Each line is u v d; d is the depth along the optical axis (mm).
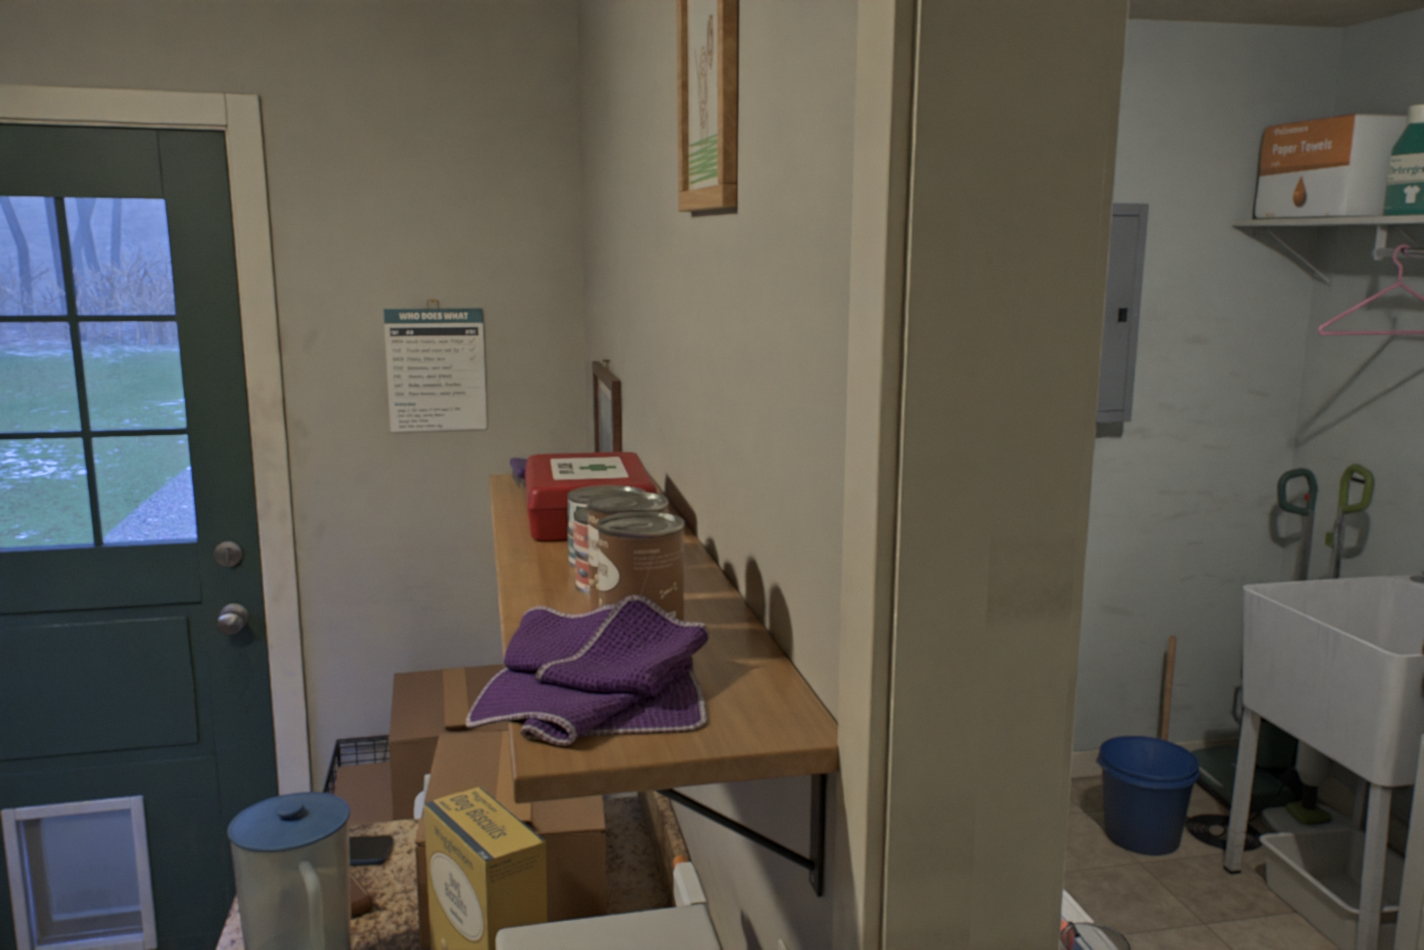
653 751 791
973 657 733
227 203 2442
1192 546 3814
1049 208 682
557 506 1319
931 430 695
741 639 1012
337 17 2414
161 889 2710
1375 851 2772
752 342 1061
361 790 2442
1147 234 3550
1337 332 3009
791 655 968
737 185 1095
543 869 1286
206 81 2386
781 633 998
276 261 2484
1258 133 3562
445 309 2575
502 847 1265
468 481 2669
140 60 2352
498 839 1282
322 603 2653
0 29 2290
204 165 2418
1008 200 676
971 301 684
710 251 1230
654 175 1578
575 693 865
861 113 705
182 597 2585
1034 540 726
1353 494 3575
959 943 775
